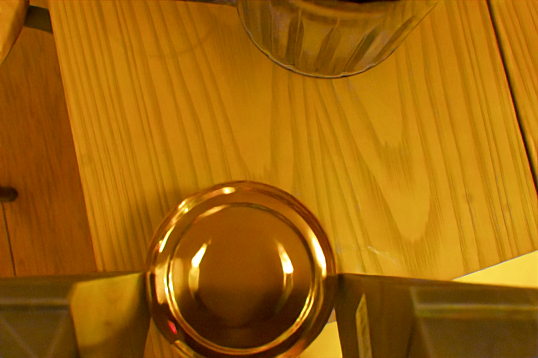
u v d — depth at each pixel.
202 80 0.241
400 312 0.113
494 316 0.104
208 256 0.174
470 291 0.107
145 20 0.244
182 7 0.244
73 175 0.987
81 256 0.974
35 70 1.004
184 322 0.172
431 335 0.100
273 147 0.239
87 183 0.236
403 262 0.235
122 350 0.146
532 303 0.104
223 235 0.175
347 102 0.241
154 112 0.240
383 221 0.237
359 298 0.154
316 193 0.237
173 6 0.244
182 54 0.242
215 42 0.243
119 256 0.234
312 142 0.240
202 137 0.239
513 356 0.097
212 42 0.243
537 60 0.245
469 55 0.244
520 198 0.239
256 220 0.176
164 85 0.241
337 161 0.239
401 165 0.239
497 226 0.237
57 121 0.996
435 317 0.104
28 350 0.095
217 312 0.172
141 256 0.234
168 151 0.238
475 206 0.238
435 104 0.242
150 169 0.237
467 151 0.240
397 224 0.237
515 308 0.104
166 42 0.243
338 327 0.187
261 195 0.176
